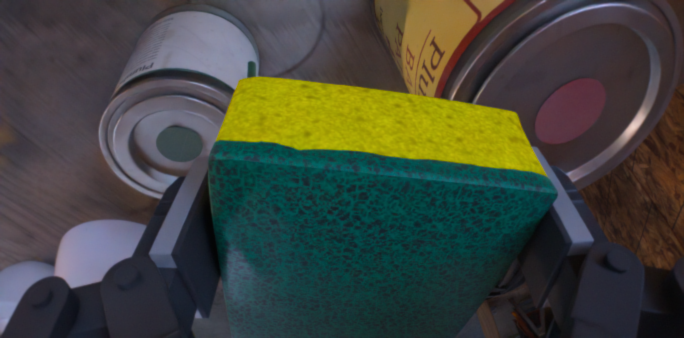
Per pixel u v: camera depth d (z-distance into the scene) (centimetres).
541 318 232.3
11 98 21.5
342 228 8.1
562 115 14.5
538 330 230.8
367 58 25.2
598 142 16.1
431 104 9.2
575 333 5.1
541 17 11.0
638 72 13.4
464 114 9.1
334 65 25.2
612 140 16.2
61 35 19.7
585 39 12.0
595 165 16.8
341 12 22.6
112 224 26.6
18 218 29.5
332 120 8.1
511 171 7.8
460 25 12.8
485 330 227.3
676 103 64.9
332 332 11.2
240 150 7.0
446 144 8.1
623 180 106.9
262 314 10.5
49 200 28.8
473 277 9.5
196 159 10.1
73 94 22.7
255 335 11.4
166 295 6.5
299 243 8.4
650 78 13.7
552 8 10.8
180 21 18.9
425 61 14.7
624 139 15.9
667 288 6.4
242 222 7.9
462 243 8.5
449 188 7.4
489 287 9.9
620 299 6.0
